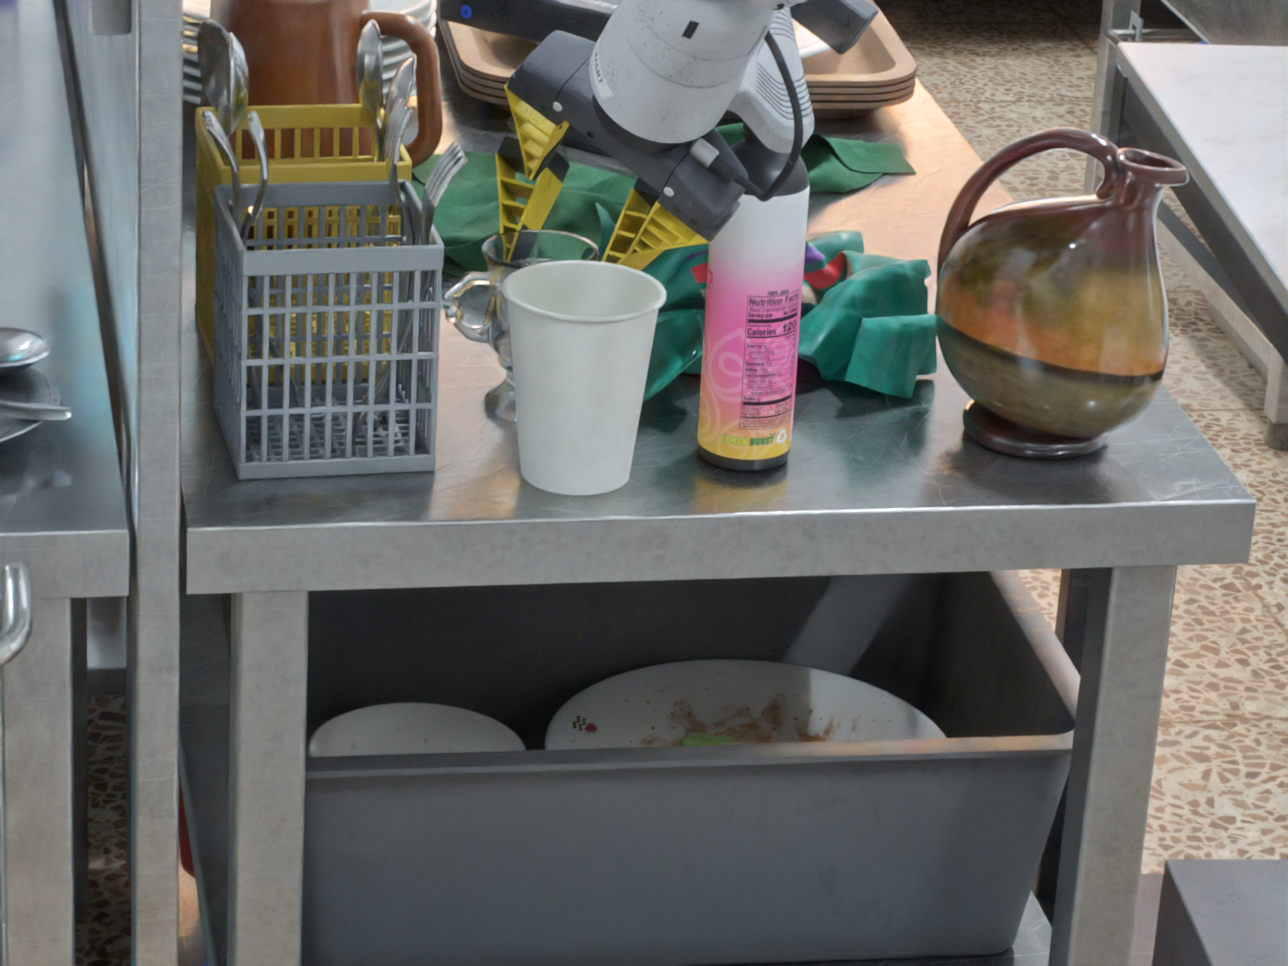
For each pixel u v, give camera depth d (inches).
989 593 99.76
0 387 85.09
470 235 95.33
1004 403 85.87
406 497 82.18
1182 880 118.23
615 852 91.19
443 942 91.81
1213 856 140.17
